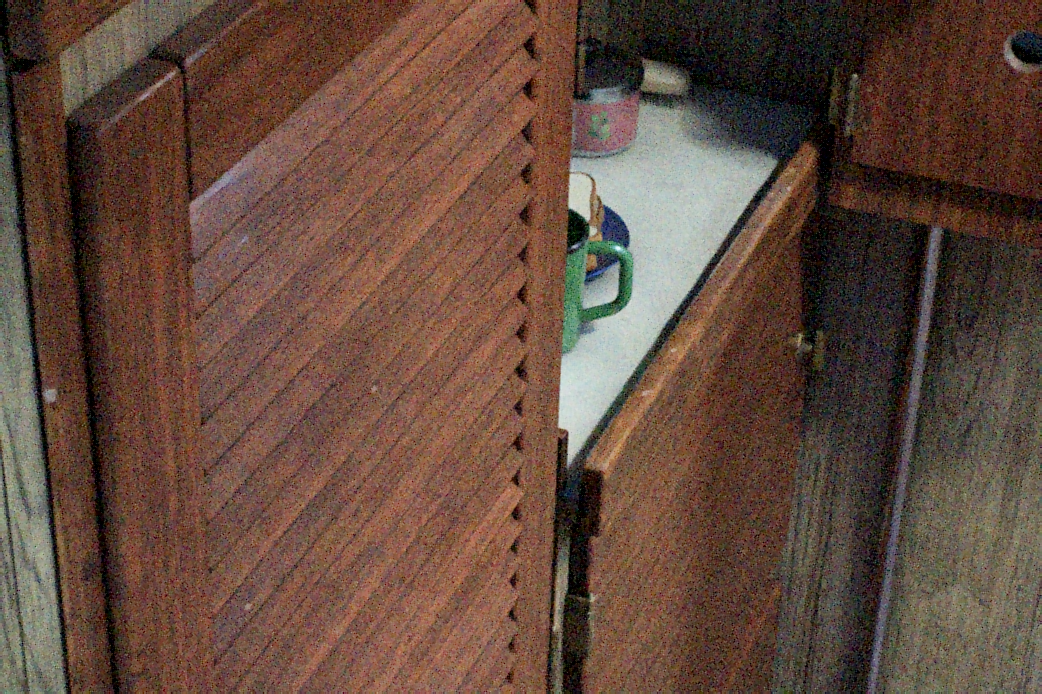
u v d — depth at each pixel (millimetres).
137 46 857
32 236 810
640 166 1898
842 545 2222
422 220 1127
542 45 1226
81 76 825
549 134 1270
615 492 1521
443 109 1118
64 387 852
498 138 1202
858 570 2230
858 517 2199
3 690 935
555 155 1288
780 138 1948
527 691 1483
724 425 1838
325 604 1120
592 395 1613
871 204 1880
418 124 1098
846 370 2122
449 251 1164
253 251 953
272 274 981
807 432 2172
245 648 1047
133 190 844
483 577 1344
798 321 2016
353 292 1068
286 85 944
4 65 777
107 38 836
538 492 1405
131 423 885
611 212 1800
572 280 1620
